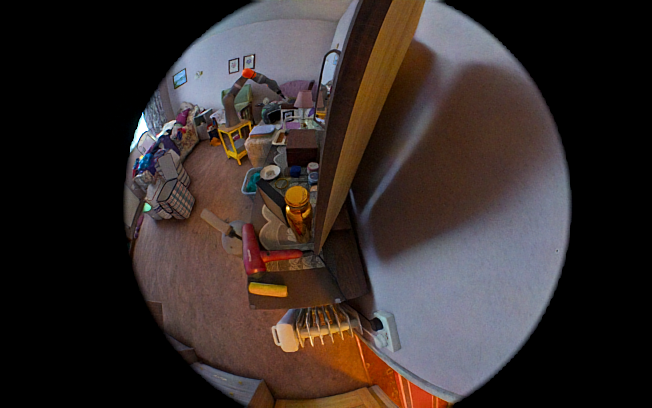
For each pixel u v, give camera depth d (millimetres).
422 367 116
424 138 195
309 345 619
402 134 250
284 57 1126
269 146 1079
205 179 1108
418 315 198
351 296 384
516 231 59
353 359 596
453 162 149
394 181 300
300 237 380
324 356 578
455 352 74
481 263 103
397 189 291
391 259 318
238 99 1341
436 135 168
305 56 1237
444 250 170
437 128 162
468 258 125
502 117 53
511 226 67
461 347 71
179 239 595
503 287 59
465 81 77
